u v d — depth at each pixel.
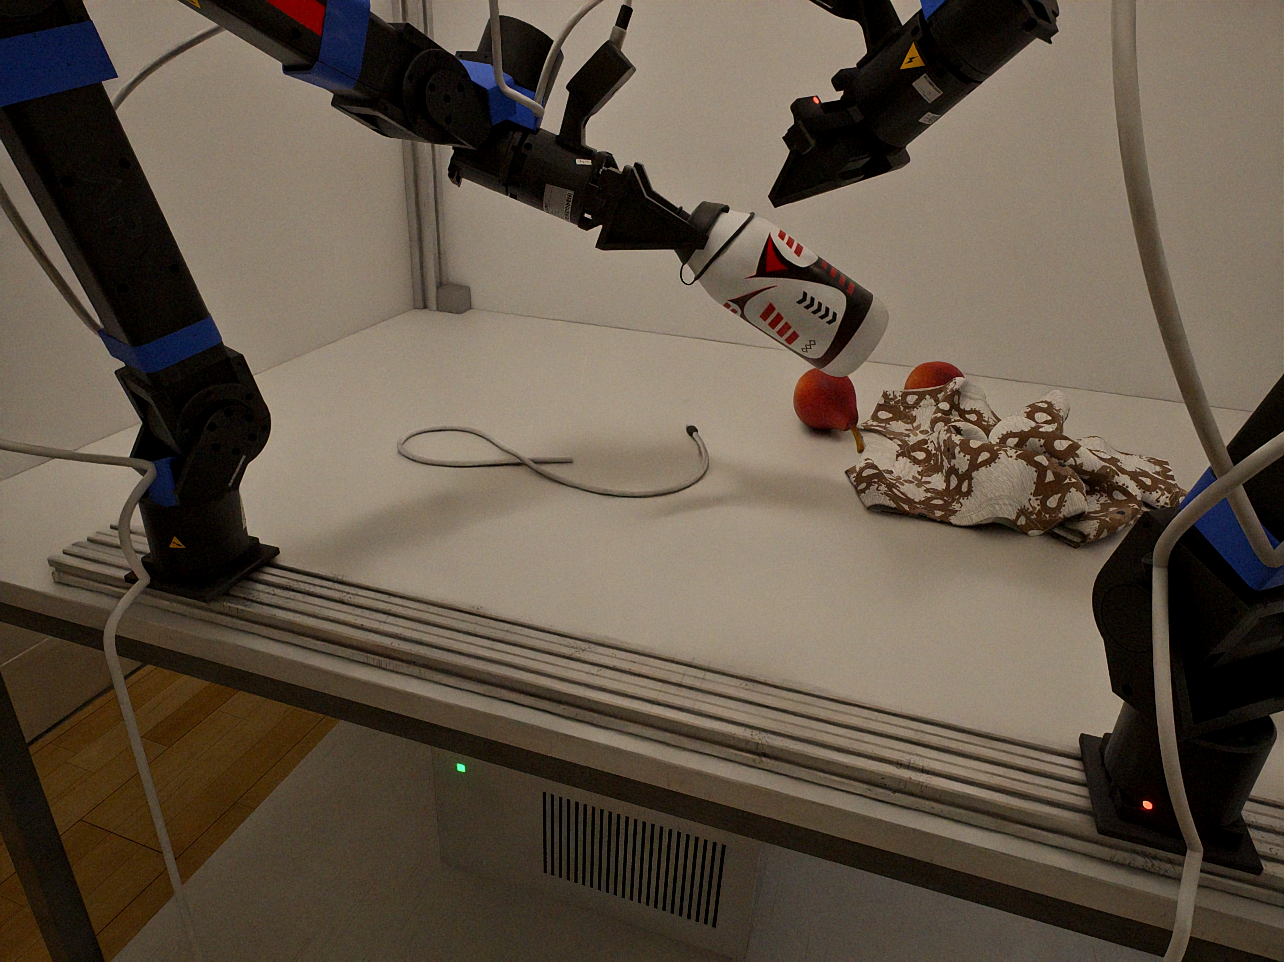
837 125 0.511
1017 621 0.612
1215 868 0.406
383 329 1.207
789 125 1.079
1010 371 1.115
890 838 0.445
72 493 0.726
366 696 0.531
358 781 1.191
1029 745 0.469
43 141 0.428
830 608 0.617
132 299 0.481
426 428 0.875
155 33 0.809
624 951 0.978
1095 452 0.806
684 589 0.631
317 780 1.190
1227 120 0.937
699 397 1.009
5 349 0.725
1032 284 1.065
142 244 0.476
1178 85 0.938
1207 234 0.986
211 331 0.519
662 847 0.937
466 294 1.305
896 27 0.515
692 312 1.219
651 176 1.159
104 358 0.817
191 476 0.526
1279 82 0.910
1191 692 0.399
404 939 0.980
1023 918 1.039
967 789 0.436
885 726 0.476
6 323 0.722
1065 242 1.035
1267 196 0.953
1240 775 0.385
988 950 0.999
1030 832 0.430
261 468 0.785
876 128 0.524
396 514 0.717
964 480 0.763
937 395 0.923
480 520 0.714
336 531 0.687
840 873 1.087
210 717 1.613
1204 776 0.388
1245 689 0.403
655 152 1.144
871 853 0.467
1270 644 0.385
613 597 0.618
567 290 1.267
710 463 0.838
